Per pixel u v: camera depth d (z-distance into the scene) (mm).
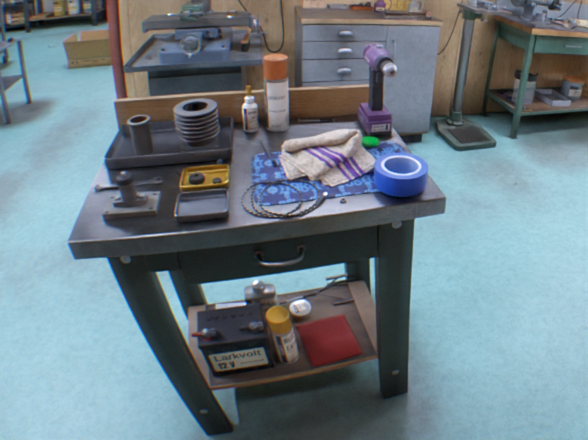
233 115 1019
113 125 2316
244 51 2052
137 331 1078
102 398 777
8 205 1256
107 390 813
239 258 742
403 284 1011
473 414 1190
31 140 1814
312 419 1039
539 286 1849
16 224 1190
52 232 1278
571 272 1971
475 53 3468
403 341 1103
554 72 4005
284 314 974
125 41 1991
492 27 3451
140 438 733
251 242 695
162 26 1721
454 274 1838
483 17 3369
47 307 943
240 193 761
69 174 1690
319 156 881
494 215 2336
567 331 1608
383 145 1072
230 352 887
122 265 595
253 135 991
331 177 871
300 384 1148
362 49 2470
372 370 1280
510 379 1350
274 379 956
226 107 1000
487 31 3442
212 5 2253
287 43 2633
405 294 1029
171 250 607
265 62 963
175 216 621
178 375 741
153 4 2023
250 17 2023
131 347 1007
